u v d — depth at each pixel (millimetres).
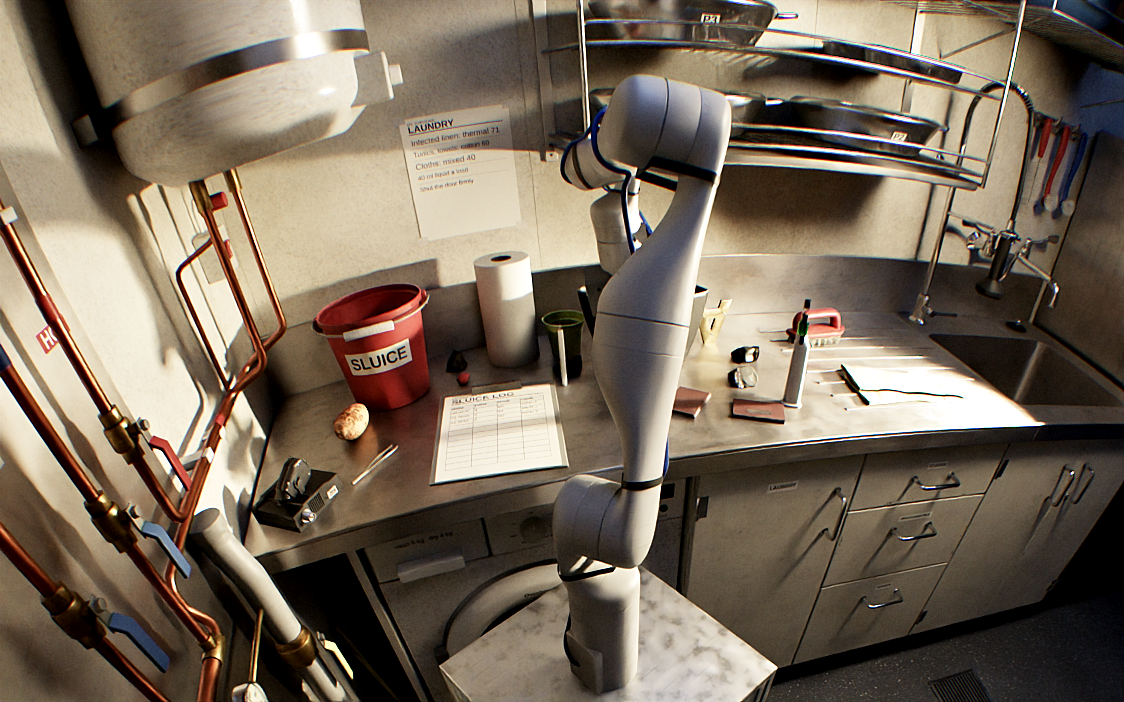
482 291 997
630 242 494
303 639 913
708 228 1075
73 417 457
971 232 1117
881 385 1028
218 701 720
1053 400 1321
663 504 1060
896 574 1376
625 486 573
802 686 1729
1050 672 1703
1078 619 1823
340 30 416
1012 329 1308
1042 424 990
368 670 1372
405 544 986
